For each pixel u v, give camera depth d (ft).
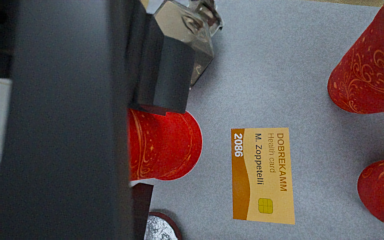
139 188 0.409
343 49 0.601
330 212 0.548
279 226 0.573
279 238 0.568
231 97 0.662
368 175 0.495
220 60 0.691
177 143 0.500
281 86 0.628
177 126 0.523
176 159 0.520
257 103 0.639
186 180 0.658
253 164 0.612
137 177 0.418
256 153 0.614
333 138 0.572
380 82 0.352
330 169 0.563
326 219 0.548
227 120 0.654
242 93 0.655
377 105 0.422
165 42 0.174
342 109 0.578
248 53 0.670
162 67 0.175
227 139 0.645
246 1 0.700
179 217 0.646
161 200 0.668
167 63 0.176
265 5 0.680
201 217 0.629
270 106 0.628
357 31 0.598
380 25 0.304
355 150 0.555
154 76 0.166
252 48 0.669
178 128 0.524
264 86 0.641
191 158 0.614
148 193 0.397
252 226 0.590
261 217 0.585
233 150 0.632
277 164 0.595
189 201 0.645
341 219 0.539
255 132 0.624
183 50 0.181
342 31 0.609
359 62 0.386
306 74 0.616
